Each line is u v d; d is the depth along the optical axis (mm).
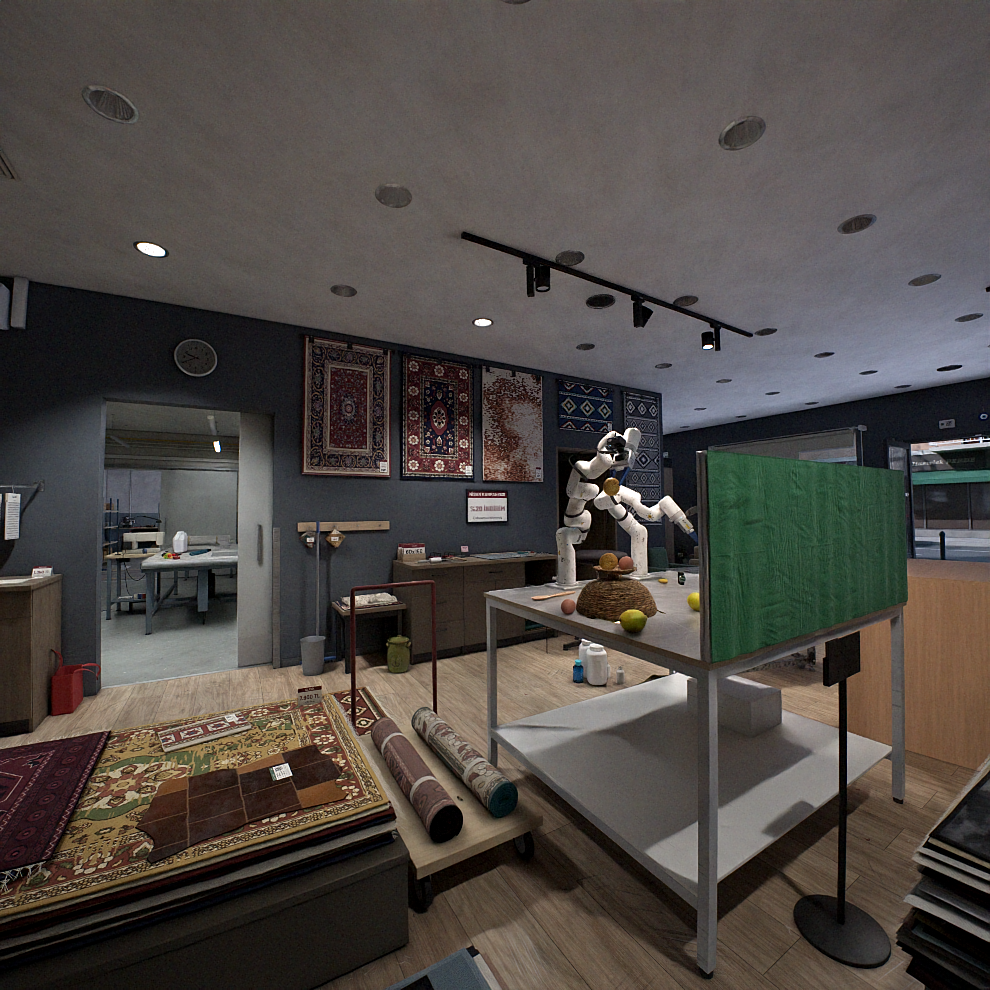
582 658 3548
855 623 1699
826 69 1620
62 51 1494
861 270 3076
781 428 7890
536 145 2022
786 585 1418
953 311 3688
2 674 2511
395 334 4241
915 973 951
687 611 1840
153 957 997
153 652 4186
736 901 1452
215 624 5282
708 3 1406
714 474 1247
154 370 3434
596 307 3692
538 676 3597
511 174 2205
